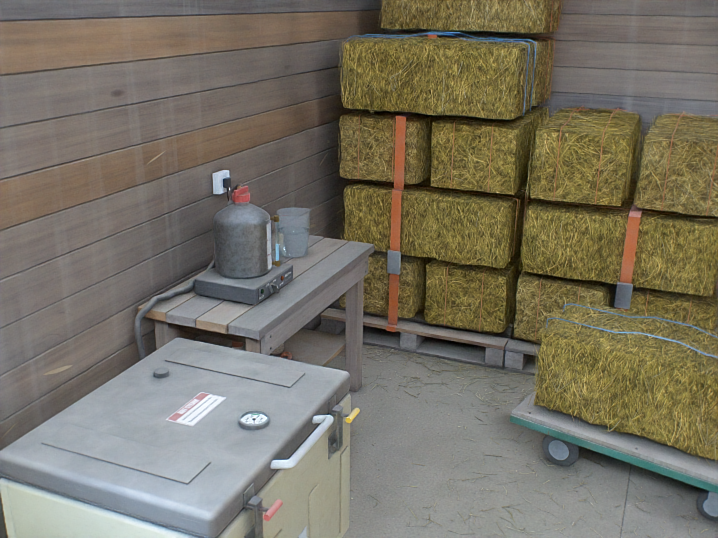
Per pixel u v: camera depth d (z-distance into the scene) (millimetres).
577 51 4300
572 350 2929
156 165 2811
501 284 3854
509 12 3850
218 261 2879
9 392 2311
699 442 2746
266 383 2301
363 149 3912
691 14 4035
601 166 3489
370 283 4124
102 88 2496
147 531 1804
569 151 3516
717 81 4083
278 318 2731
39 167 2297
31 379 2386
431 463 3118
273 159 3621
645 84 4219
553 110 4443
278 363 2426
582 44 4280
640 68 4205
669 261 3488
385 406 3546
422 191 3922
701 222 3454
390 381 3776
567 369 2962
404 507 2848
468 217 3775
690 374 2708
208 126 3092
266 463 1926
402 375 3838
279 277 2940
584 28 4251
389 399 3608
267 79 3473
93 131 2486
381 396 3634
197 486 1816
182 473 1855
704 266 3439
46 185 2332
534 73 3927
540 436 3322
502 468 3093
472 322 3974
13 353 2303
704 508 2794
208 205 3164
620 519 2800
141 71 2662
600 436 2923
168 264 2965
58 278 2432
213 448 1968
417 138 3795
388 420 3429
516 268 4048
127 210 2697
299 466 2114
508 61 3485
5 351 2273
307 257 3336
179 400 2197
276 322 2721
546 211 3633
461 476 3037
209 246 3215
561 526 2758
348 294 3519
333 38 4037
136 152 2698
